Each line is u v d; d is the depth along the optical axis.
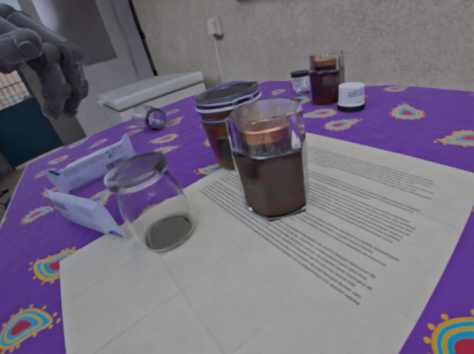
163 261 0.227
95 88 2.479
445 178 0.238
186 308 0.180
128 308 0.188
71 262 0.251
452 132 0.313
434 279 0.154
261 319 0.161
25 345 0.171
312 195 0.264
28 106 3.543
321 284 0.174
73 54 0.158
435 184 0.234
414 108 0.409
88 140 0.729
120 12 2.384
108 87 2.559
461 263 0.158
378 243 0.192
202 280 0.199
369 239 0.198
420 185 0.238
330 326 0.147
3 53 0.112
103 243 0.269
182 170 0.388
